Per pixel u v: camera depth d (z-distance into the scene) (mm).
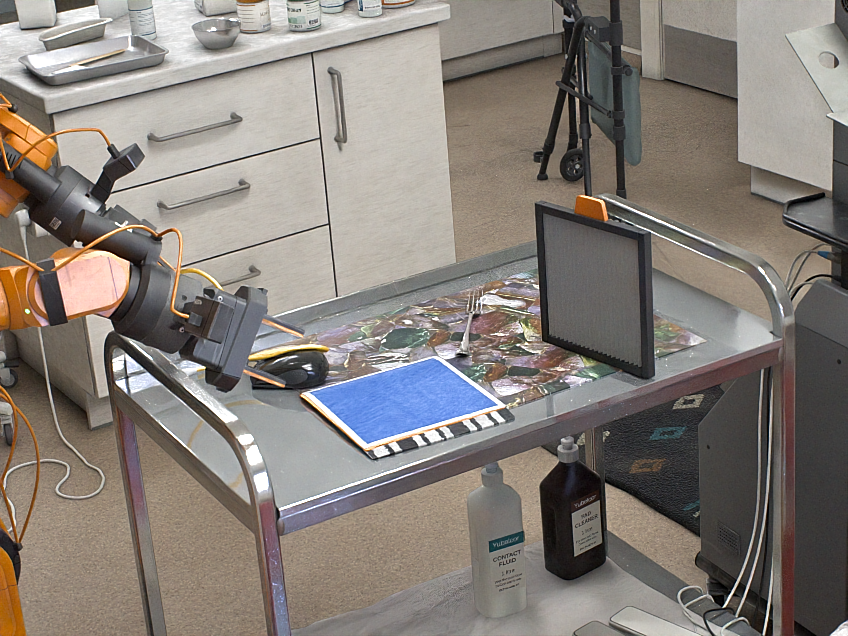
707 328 2539
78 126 3774
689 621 2805
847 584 2823
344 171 4170
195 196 3975
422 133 4259
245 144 4006
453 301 2693
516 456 3815
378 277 4311
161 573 3484
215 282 2430
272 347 2588
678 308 2611
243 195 4041
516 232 5039
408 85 4198
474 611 2880
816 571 2891
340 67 4083
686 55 6161
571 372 2435
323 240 4194
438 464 2256
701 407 3949
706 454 3095
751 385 2922
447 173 4333
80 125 3776
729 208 5085
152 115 3861
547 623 2832
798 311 2760
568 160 5348
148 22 4044
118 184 3864
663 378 2402
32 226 3861
